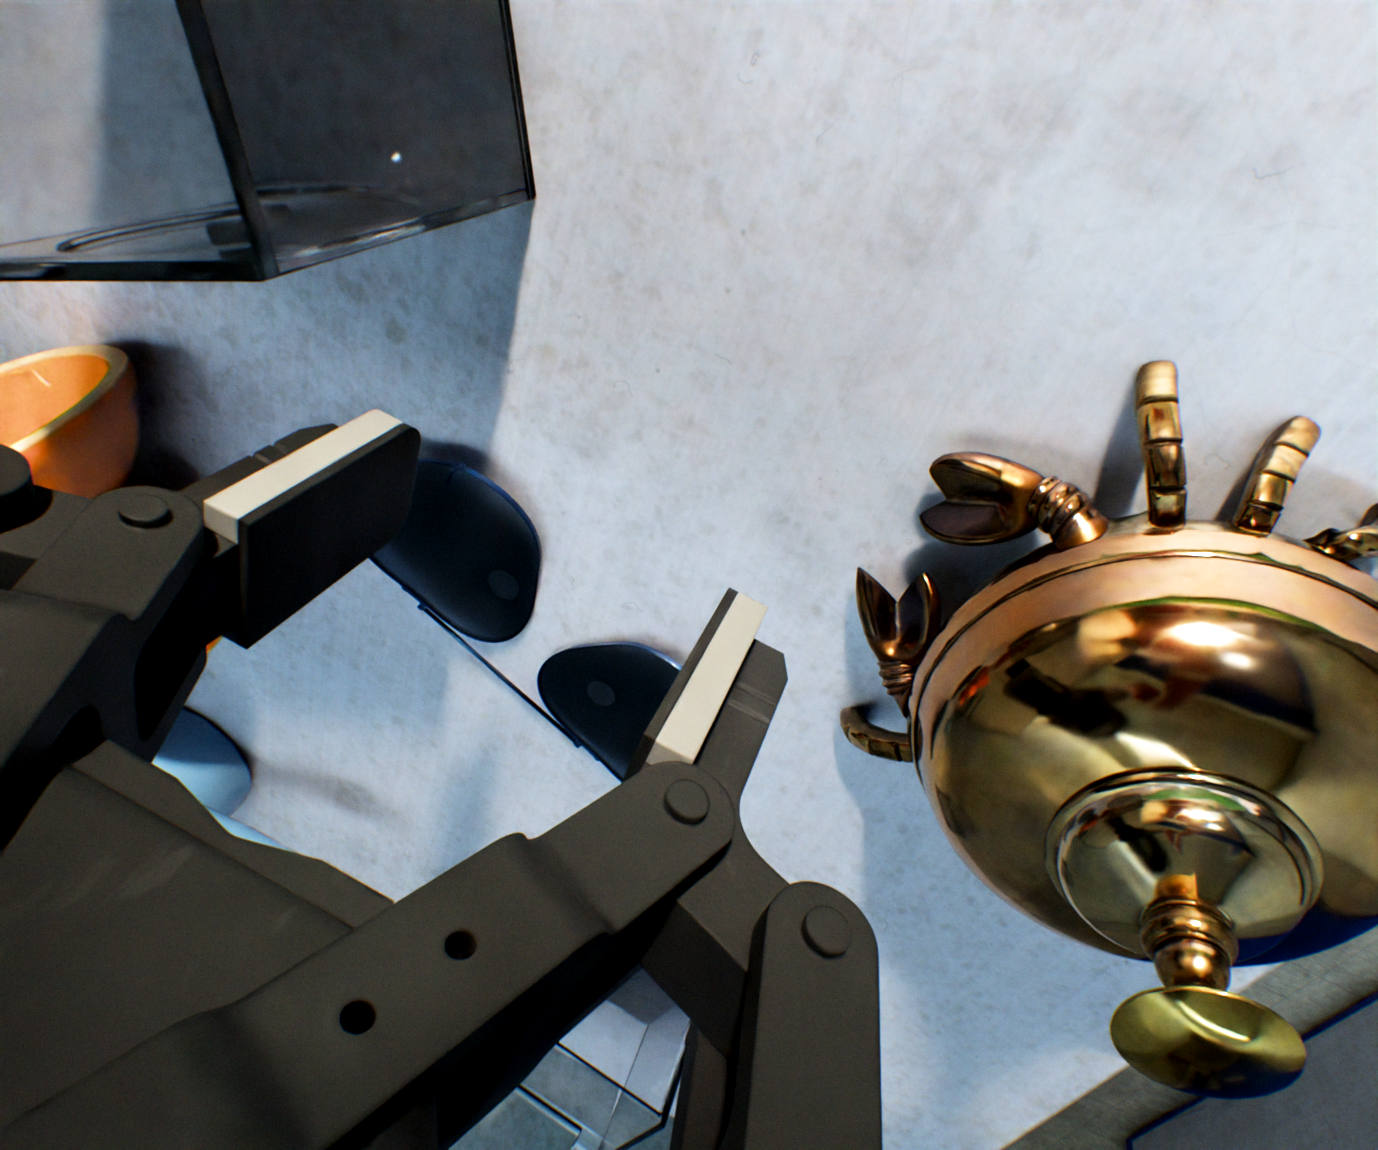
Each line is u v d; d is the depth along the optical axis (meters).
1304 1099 1.297
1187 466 0.158
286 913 0.072
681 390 0.185
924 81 0.141
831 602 0.199
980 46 0.137
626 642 0.222
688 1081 0.091
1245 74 0.127
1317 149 0.129
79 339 0.239
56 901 0.067
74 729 0.085
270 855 0.076
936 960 0.248
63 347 0.243
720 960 0.088
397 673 0.266
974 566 0.182
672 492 0.198
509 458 0.209
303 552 0.120
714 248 0.167
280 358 0.218
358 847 0.327
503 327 0.192
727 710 0.113
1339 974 1.286
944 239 0.152
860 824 0.231
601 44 0.155
